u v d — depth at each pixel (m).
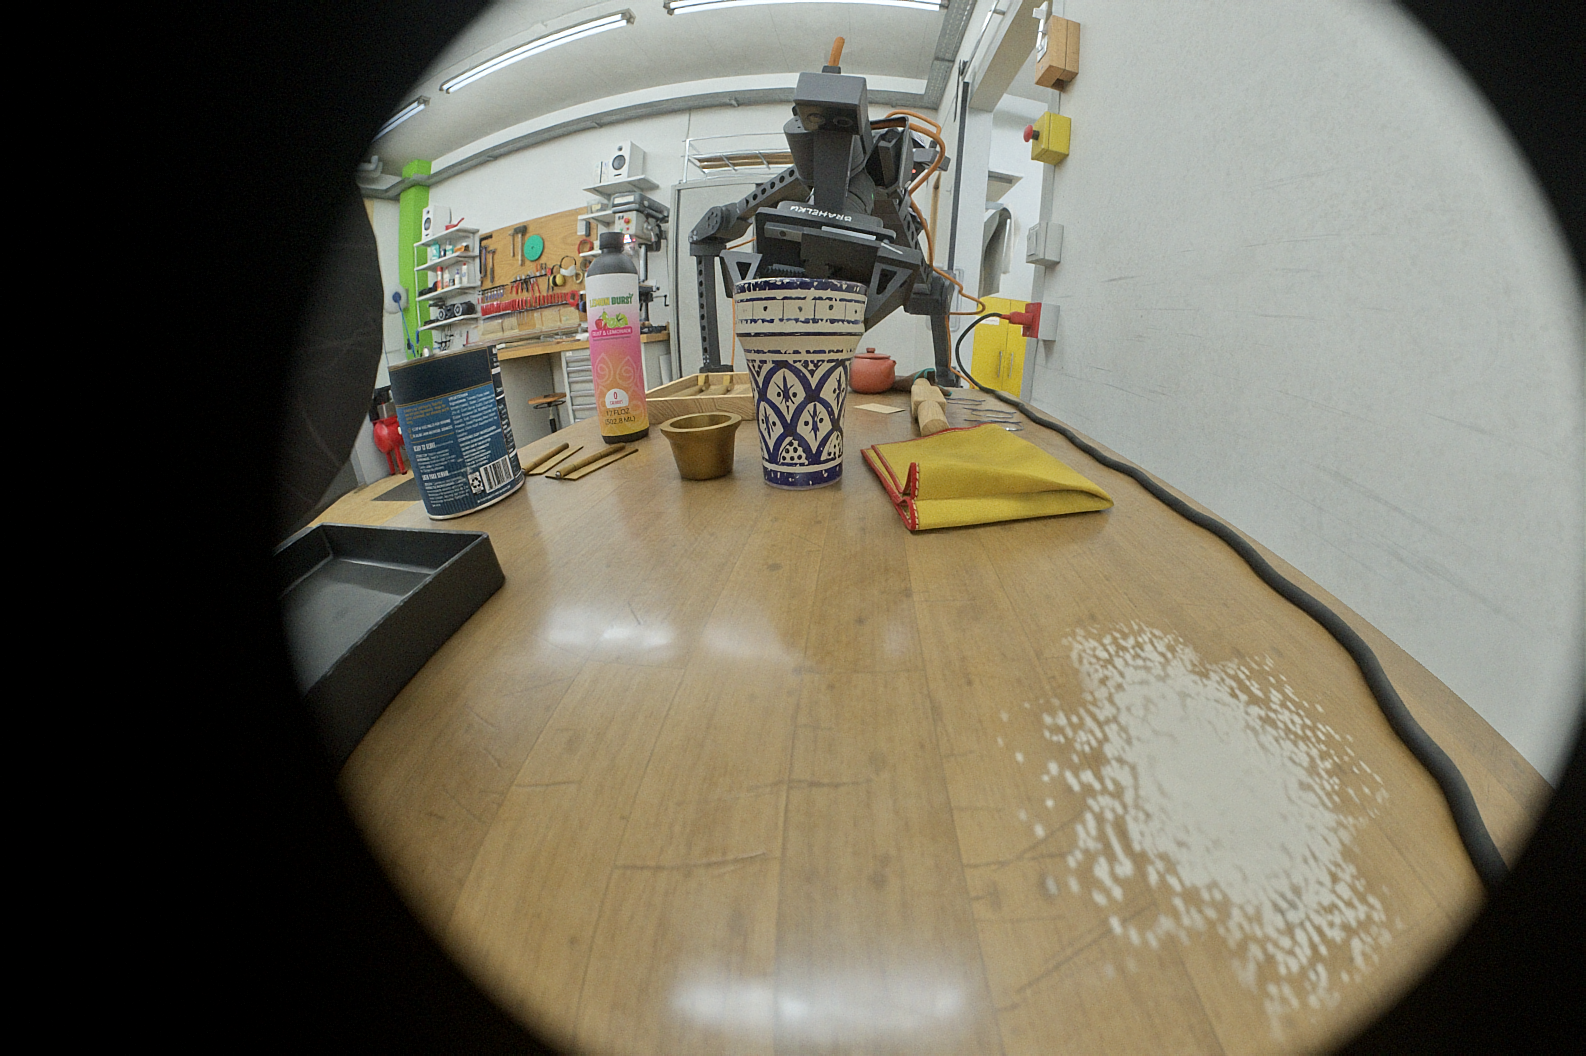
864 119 0.205
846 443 0.376
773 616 0.151
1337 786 0.080
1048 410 0.845
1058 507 0.256
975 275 1.829
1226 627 0.160
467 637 0.100
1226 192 0.326
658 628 0.133
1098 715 0.118
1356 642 0.133
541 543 0.169
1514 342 0.102
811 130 0.208
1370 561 0.223
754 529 0.213
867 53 1.930
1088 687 0.129
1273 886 0.059
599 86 1.626
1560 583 0.079
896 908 0.064
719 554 0.186
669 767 0.085
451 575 0.100
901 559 0.199
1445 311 0.146
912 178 0.545
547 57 1.077
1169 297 0.453
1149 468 0.520
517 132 1.647
